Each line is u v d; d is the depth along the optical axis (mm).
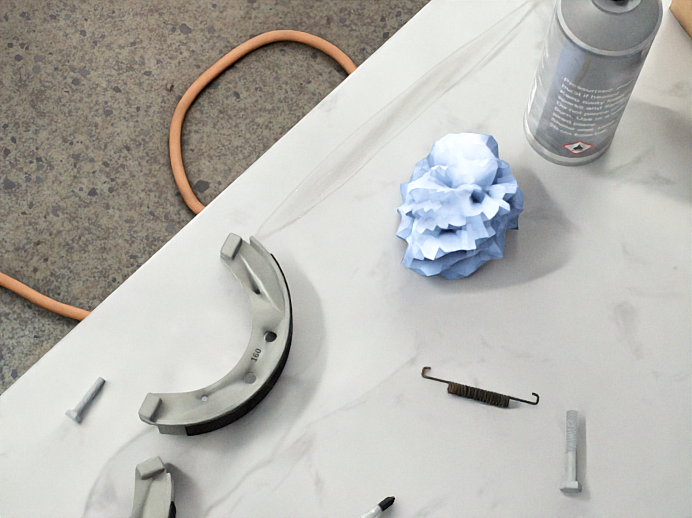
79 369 1089
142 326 1100
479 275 1117
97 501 1058
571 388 1090
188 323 1102
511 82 1169
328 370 1092
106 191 2051
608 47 985
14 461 1067
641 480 1069
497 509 1061
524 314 1108
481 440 1076
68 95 2097
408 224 1113
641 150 1152
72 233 2031
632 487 1067
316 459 1070
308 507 1059
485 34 1182
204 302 1107
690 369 1096
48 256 2020
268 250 1121
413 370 1093
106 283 2009
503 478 1068
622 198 1139
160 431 1068
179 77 2109
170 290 1110
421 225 1088
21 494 1059
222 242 1122
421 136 1153
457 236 1087
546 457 1073
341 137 1152
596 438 1078
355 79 1168
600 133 1101
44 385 1085
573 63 1012
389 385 1089
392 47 1177
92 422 1077
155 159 2068
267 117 2091
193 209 2033
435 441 1076
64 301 2000
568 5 989
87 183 2055
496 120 1158
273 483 1064
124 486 1062
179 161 2053
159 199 2049
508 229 1129
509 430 1079
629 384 1091
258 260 1103
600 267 1120
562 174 1144
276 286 1097
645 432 1080
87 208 2043
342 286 1113
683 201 1138
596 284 1116
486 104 1162
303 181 1139
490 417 1082
